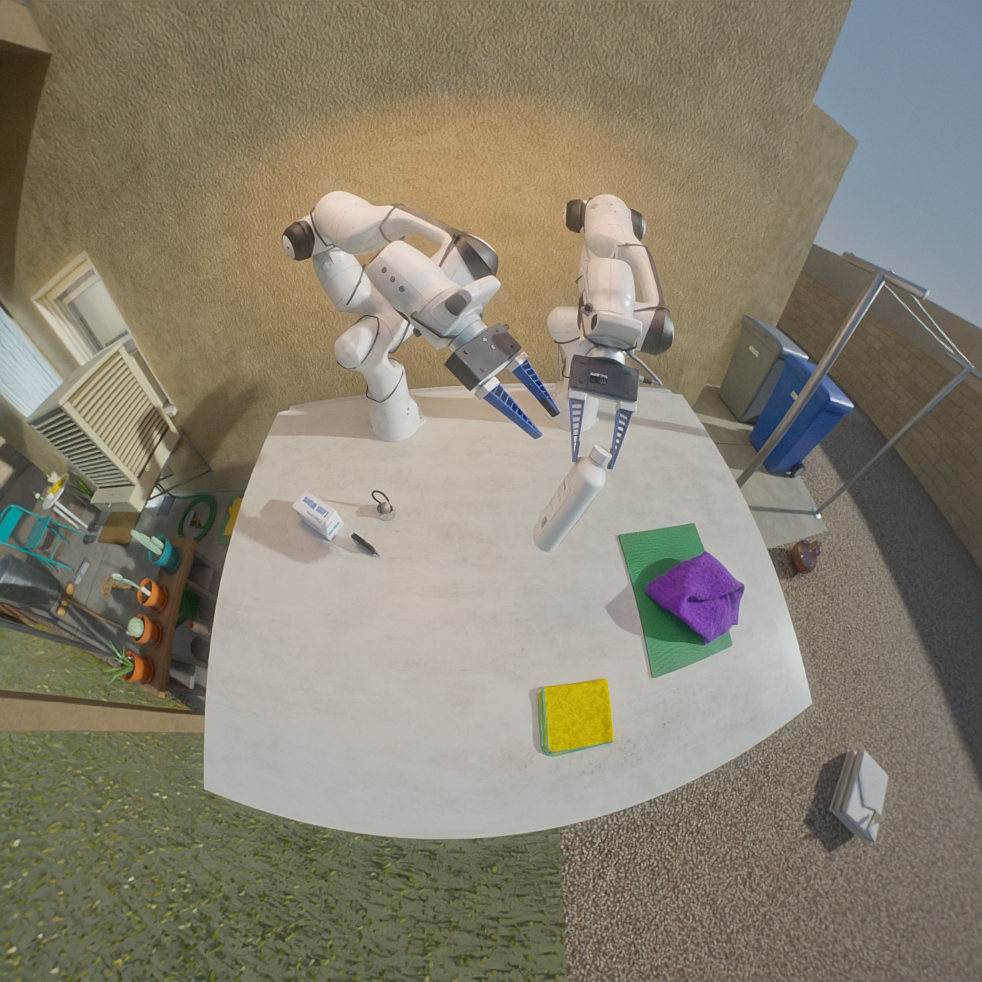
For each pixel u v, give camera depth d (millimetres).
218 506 1782
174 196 435
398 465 914
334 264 579
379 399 854
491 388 396
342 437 986
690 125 390
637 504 835
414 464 916
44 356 601
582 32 231
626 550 749
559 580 714
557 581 712
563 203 716
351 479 885
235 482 1797
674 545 751
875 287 319
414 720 525
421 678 582
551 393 1031
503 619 662
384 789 421
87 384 618
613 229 450
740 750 395
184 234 561
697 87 284
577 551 756
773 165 392
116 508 958
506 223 789
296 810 354
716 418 2349
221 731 433
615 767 440
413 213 395
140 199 382
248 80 247
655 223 723
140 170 310
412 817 384
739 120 320
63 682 722
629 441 979
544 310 1070
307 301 951
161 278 653
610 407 1078
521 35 255
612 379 426
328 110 392
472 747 492
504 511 825
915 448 2028
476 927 460
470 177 649
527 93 402
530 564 739
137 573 1393
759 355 1829
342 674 574
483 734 510
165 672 769
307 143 465
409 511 824
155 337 849
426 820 381
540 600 687
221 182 471
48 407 477
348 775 432
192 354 992
